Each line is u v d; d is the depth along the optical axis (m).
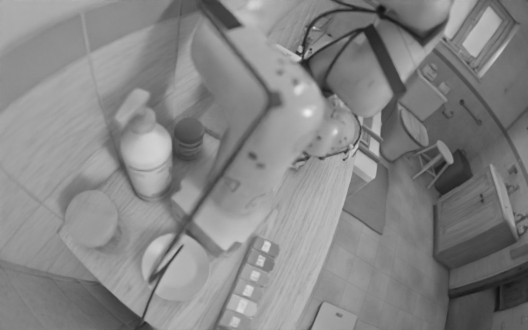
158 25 0.256
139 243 0.307
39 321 0.138
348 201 1.511
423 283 1.247
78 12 0.149
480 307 1.149
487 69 1.164
